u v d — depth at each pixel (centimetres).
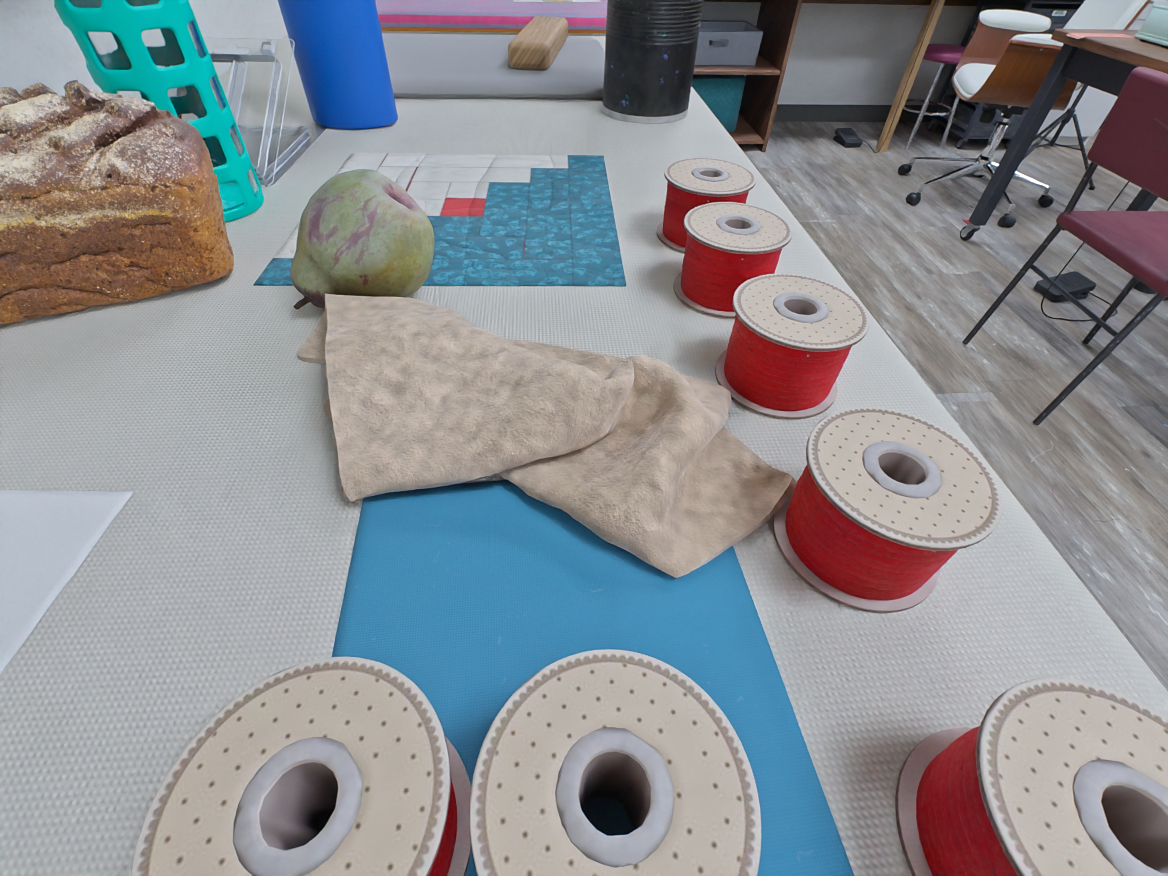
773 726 17.2
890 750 16.9
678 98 59.3
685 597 20.3
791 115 356.3
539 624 19.4
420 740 12.6
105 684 17.7
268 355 30.0
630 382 22.8
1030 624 19.9
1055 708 13.5
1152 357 183.6
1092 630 19.8
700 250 31.9
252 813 11.5
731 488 23.6
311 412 26.9
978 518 17.6
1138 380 174.7
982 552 22.0
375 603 19.8
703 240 31.0
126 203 28.8
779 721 17.3
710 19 317.0
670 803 11.9
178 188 29.6
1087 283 205.2
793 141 331.1
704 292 33.2
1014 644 19.4
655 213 43.9
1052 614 20.2
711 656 18.7
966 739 14.8
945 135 320.8
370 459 22.6
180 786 11.9
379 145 53.5
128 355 29.7
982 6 305.7
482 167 49.8
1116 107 133.4
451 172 48.8
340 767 12.1
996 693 18.2
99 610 19.5
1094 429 158.2
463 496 23.3
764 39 307.2
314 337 30.4
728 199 36.6
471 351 25.4
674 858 11.2
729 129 320.7
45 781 15.8
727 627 19.5
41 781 15.8
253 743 12.5
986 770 12.5
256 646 18.7
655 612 19.8
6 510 22.3
